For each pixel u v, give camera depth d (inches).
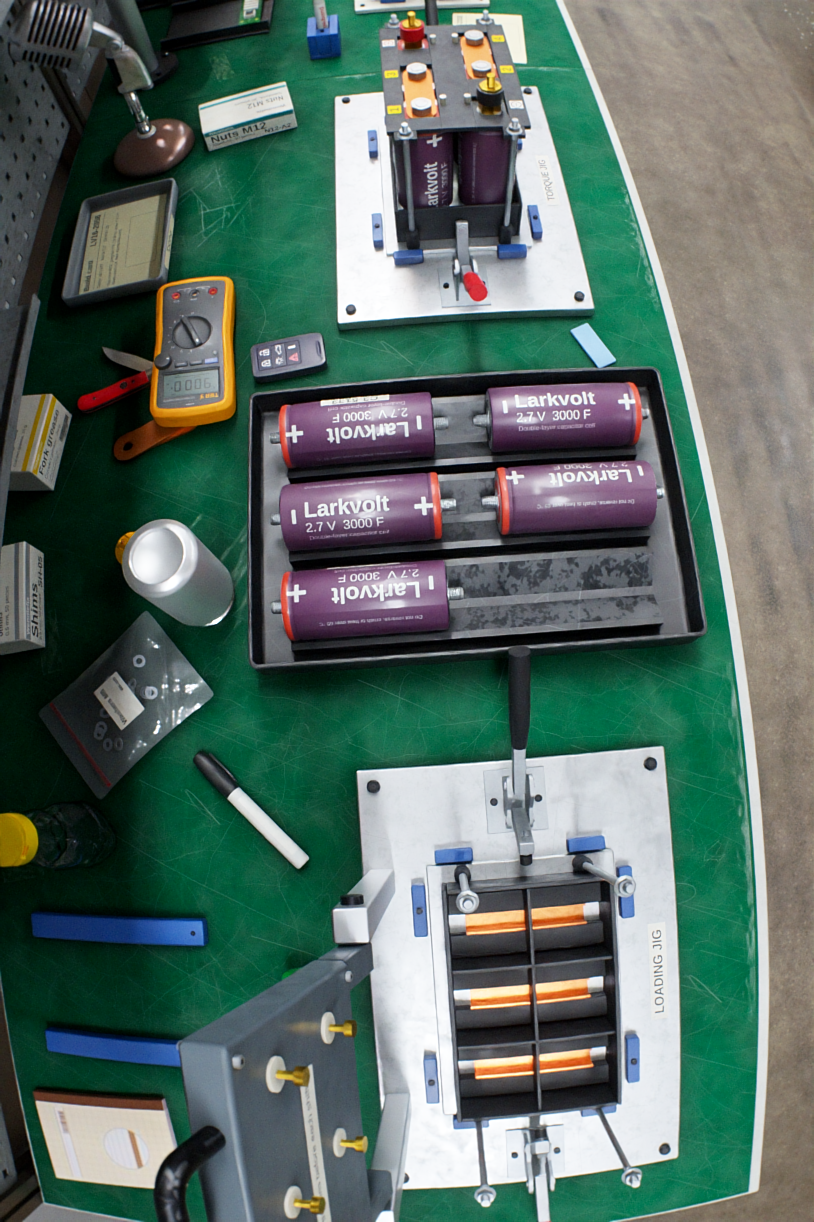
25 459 26.10
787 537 59.62
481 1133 19.17
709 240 66.83
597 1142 21.26
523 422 24.89
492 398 24.94
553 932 22.30
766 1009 22.60
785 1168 47.38
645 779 24.03
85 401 28.24
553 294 28.23
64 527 27.50
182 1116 22.46
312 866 24.42
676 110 71.73
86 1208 21.41
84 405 28.21
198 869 24.51
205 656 26.14
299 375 28.37
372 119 31.06
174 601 22.42
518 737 21.38
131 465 27.94
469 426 27.24
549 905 22.49
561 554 25.41
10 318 24.96
